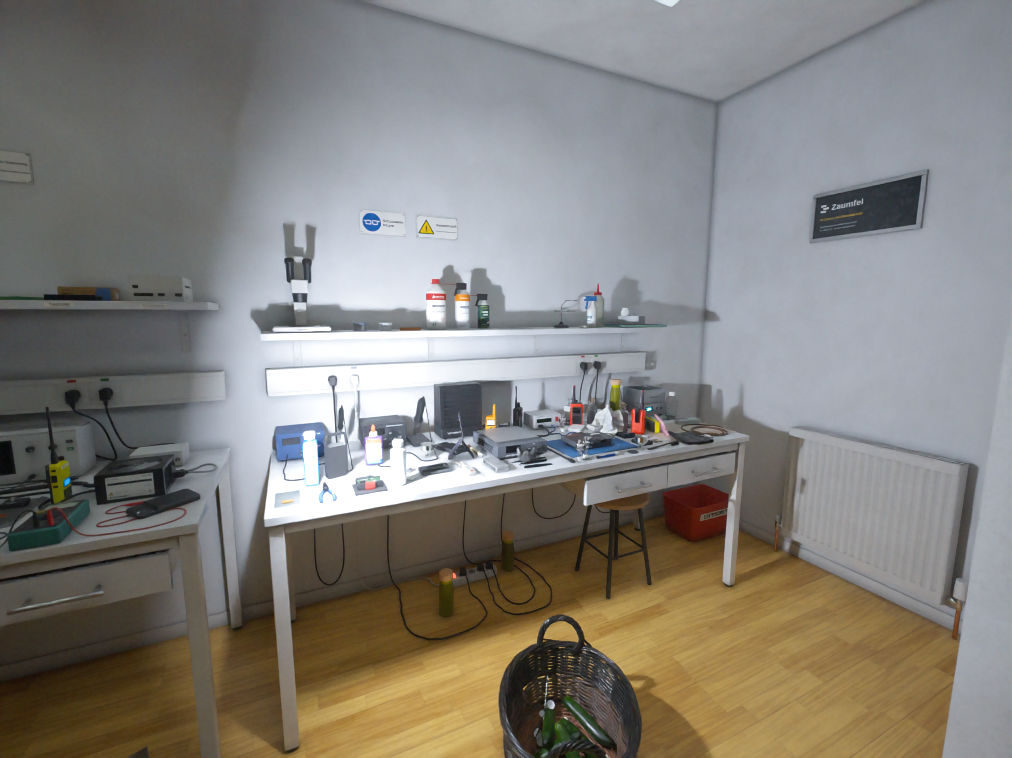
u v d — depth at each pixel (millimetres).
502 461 1718
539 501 2543
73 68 1509
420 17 1953
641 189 2578
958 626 1827
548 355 2448
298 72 1787
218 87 1683
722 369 2827
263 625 1917
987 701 924
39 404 1532
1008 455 876
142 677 1643
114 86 1559
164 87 1616
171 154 1648
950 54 1793
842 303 2194
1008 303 1689
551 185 2328
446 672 1666
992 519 901
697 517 2573
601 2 1859
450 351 2205
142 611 1787
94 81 1535
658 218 2657
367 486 1422
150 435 1727
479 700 1545
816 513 2270
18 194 1490
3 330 1515
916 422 1960
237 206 1755
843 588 2177
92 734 1420
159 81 1608
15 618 1044
